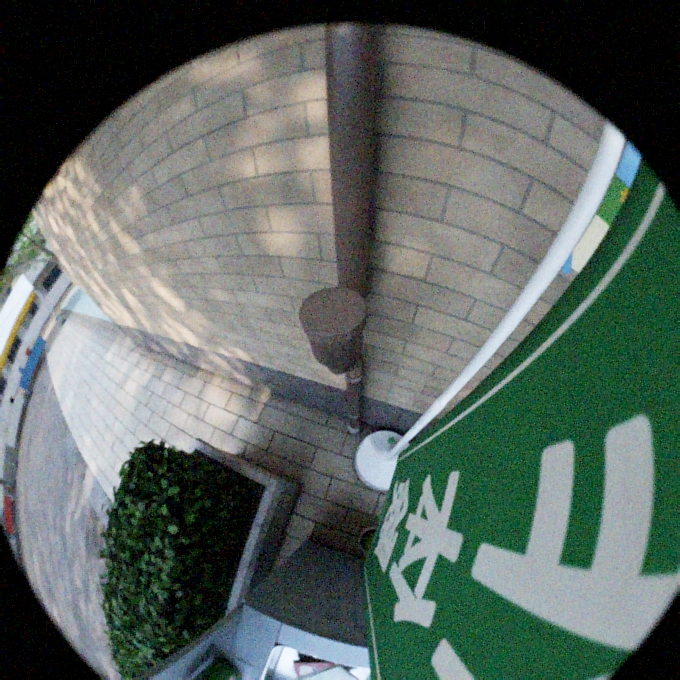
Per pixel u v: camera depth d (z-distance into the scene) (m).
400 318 0.527
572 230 0.081
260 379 1.314
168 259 0.500
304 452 1.346
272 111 0.131
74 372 1.663
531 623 0.051
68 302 3.135
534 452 0.119
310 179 0.261
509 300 0.357
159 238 0.410
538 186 0.147
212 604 0.489
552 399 0.114
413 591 0.208
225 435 1.377
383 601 0.285
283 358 0.947
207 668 0.140
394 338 0.604
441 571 0.175
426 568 0.210
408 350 0.630
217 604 0.567
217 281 0.575
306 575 0.665
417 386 0.796
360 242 0.307
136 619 0.232
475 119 0.100
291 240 0.398
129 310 0.978
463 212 0.248
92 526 0.925
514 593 0.077
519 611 0.064
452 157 0.172
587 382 0.082
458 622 0.104
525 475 0.121
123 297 0.822
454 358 0.587
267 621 0.338
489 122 0.095
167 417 1.419
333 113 0.115
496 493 0.149
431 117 0.122
